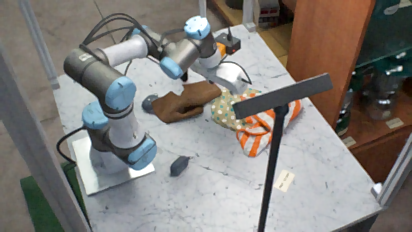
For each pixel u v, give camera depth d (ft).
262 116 4.626
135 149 3.690
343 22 4.481
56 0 11.062
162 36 3.719
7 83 1.453
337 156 4.474
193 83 5.106
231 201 4.142
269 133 4.535
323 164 4.411
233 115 4.669
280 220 4.019
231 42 4.002
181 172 4.345
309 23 5.071
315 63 5.237
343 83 4.836
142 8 10.864
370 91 6.272
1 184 7.651
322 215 4.052
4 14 10.693
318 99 5.448
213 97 4.893
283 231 3.950
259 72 5.246
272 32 8.925
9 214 7.286
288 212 4.071
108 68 3.212
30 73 9.399
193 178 4.302
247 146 4.499
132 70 5.261
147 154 3.808
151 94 4.904
